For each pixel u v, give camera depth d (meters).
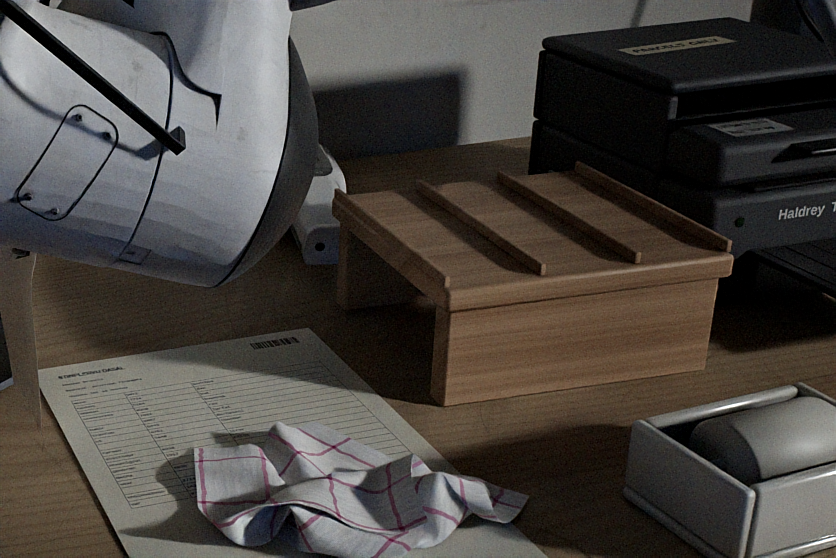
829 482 0.650
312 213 0.993
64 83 0.466
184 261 0.495
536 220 0.889
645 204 0.898
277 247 1.085
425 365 0.878
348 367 0.877
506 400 0.829
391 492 0.709
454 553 0.678
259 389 0.853
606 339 0.829
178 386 0.862
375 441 0.786
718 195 0.919
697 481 0.663
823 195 0.931
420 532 0.684
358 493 0.714
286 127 0.489
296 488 0.704
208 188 0.476
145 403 0.843
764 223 0.926
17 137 0.461
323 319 0.951
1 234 0.489
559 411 0.813
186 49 0.483
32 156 0.464
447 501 0.690
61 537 0.709
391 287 0.963
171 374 0.879
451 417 0.812
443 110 1.323
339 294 0.969
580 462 0.757
